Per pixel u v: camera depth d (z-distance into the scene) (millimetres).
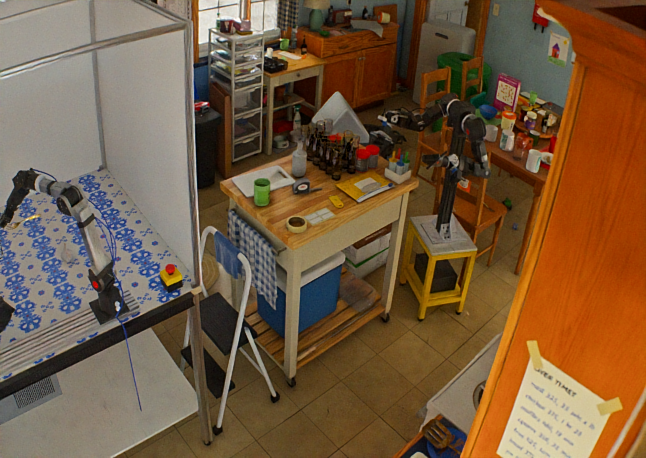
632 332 680
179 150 1967
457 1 6511
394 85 6523
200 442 2666
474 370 1932
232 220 2753
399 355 3268
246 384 2997
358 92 5698
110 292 1889
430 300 3456
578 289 734
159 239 2366
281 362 2990
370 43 5506
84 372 2613
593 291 715
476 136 2873
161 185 2207
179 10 3586
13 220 2372
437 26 5771
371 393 3026
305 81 5402
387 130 3015
